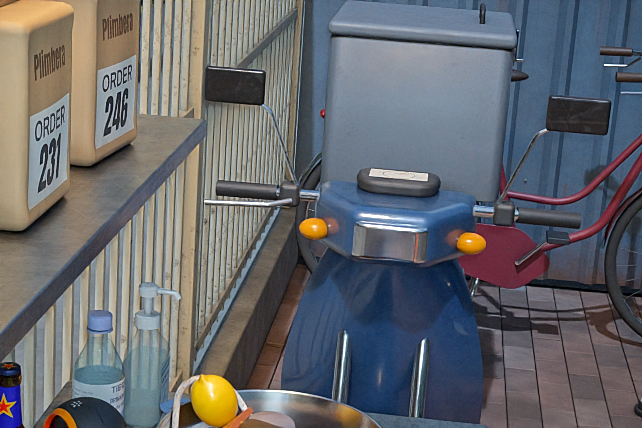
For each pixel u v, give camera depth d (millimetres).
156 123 1790
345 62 3484
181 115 3133
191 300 3373
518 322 5013
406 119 3506
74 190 1444
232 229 4090
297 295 5139
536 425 4132
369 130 3524
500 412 4210
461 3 5192
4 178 1262
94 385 1669
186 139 1714
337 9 5256
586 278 5404
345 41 3470
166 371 1893
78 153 1529
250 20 4129
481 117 3484
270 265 4688
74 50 1497
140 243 2837
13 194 1267
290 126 5310
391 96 3495
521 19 5169
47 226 1312
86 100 1512
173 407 1794
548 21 5184
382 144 3530
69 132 1400
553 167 5304
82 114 1516
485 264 4733
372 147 3535
